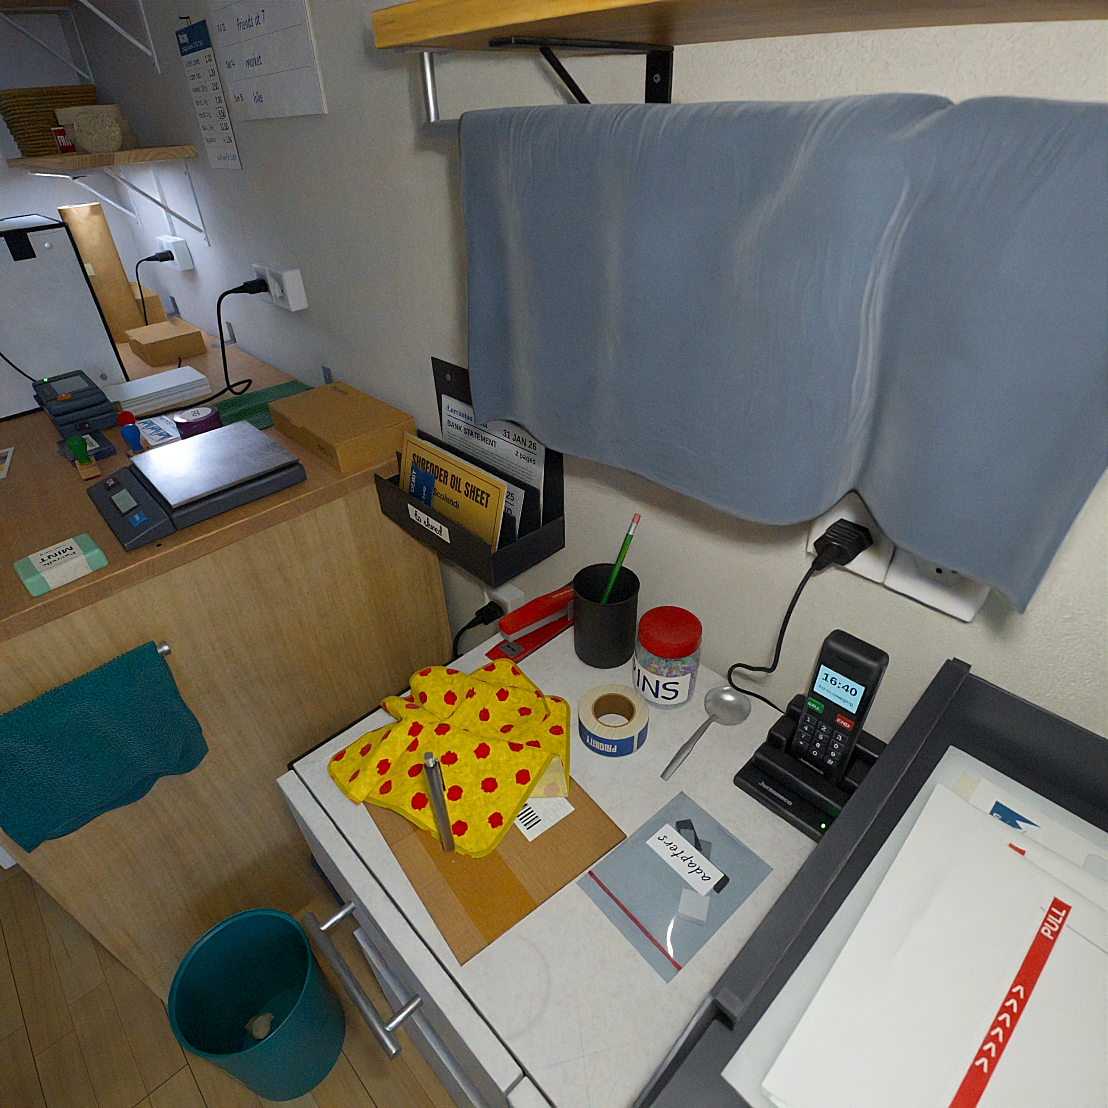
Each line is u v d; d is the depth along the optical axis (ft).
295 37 2.512
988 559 0.912
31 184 5.013
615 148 1.041
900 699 1.828
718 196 0.970
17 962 3.707
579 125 1.090
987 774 1.391
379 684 3.657
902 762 1.221
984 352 0.782
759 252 0.911
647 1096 0.870
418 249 2.587
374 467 2.988
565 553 2.759
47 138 4.369
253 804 3.349
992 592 1.505
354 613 3.312
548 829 1.800
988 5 0.867
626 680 2.278
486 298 1.491
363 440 2.941
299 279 3.459
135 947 3.165
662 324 1.114
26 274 3.445
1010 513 0.867
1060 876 1.175
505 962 1.528
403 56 2.164
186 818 3.077
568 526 2.658
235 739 3.099
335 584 3.151
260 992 3.460
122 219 5.557
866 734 1.818
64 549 2.334
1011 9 0.895
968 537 0.920
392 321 2.975
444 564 3.709
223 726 3.019
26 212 5.066
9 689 2.278
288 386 3.877
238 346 4.742
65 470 3.075
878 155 0.741
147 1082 3.217
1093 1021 0.961
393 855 1.763
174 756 2.600
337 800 1.911
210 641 2.792
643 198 1.033
